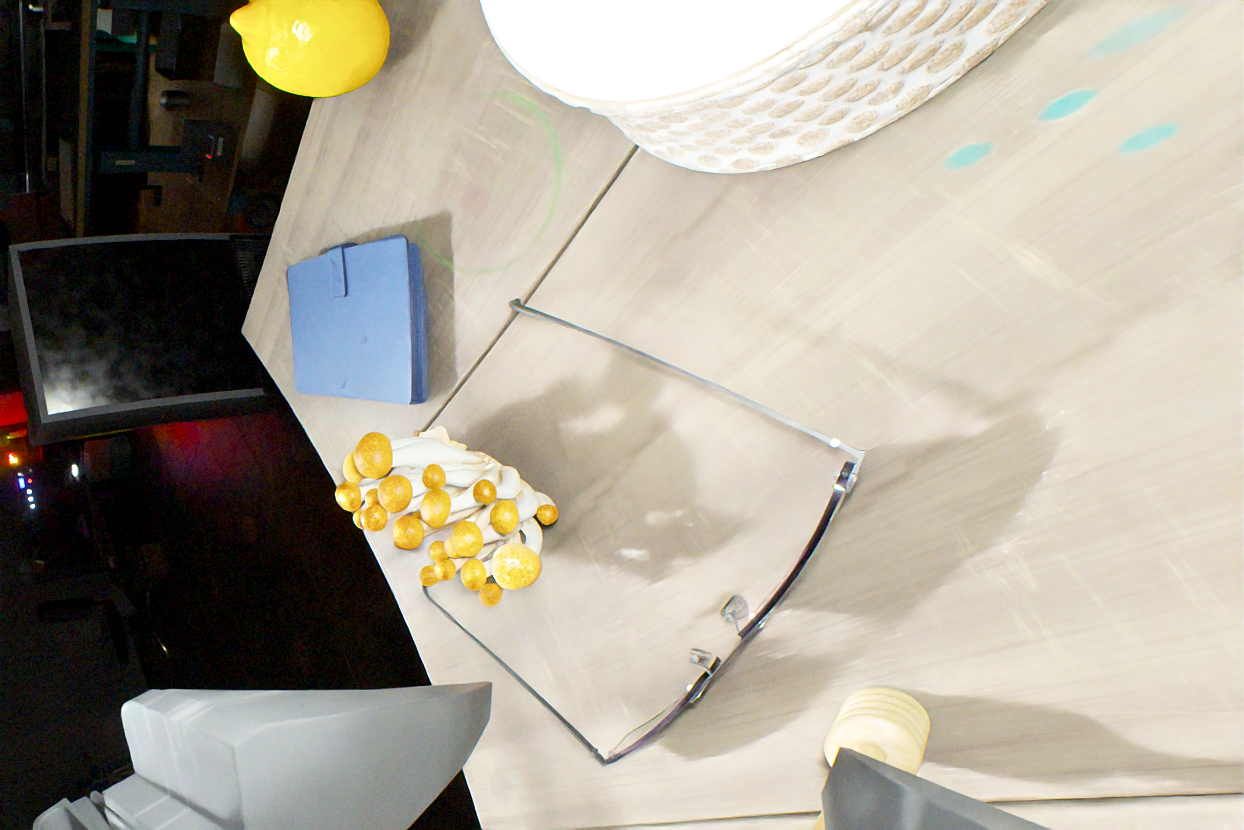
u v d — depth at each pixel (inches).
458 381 7.33
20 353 51.29
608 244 3.77
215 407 52.83
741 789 3.23
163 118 63.02
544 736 6.77
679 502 3.94
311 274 9.52
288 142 40.48
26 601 182.45
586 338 4.65
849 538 2.02
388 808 3.03
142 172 46.04
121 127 79.56
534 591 6.74
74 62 28.78
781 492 2.64
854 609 2.03
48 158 42.37
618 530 4.96
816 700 2.41
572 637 6.06
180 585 123.38
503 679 7.69
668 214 2.88
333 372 10.00
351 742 2.73
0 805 152.75
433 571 6.89
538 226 4.64
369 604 52.72
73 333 43.43
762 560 2.96
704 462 3.49
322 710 2.73
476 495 5.93
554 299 4.91
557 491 5.91
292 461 62.18
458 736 3.28
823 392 2.01
